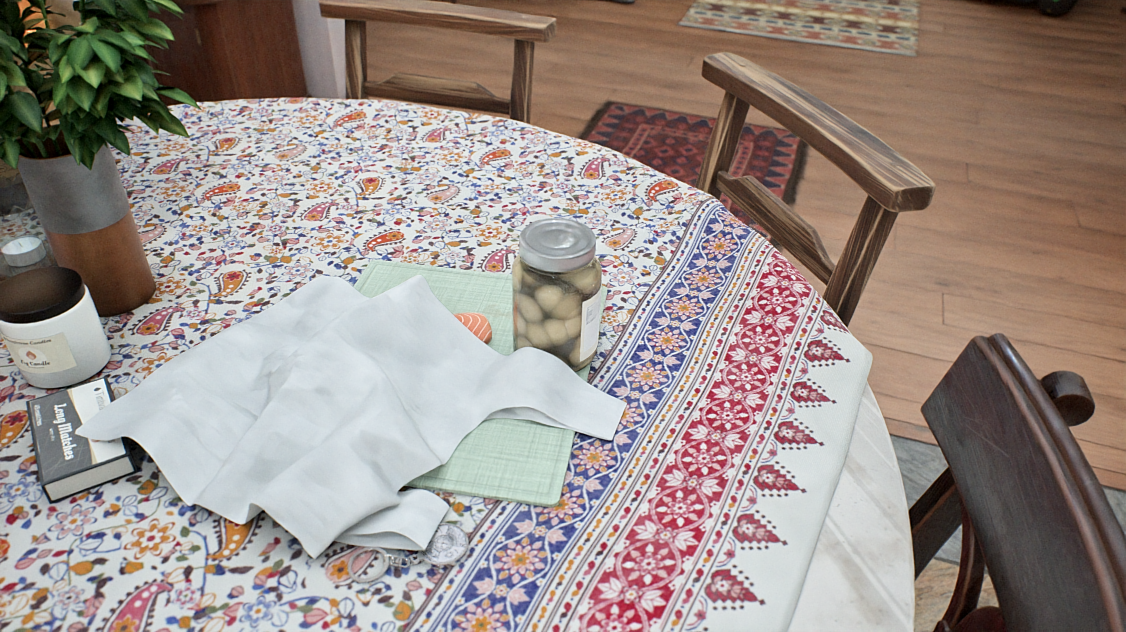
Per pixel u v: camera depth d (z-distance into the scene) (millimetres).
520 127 1210
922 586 1492
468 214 1025
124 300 841
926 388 1923
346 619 576
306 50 3023
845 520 657
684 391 773
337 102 1272
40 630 564
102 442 675
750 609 589
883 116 3181
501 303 871
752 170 2780
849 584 609
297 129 1209
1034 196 2689
